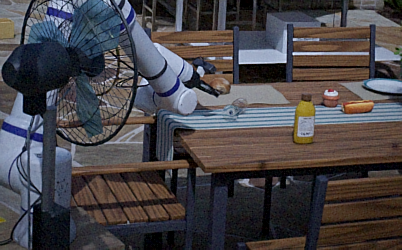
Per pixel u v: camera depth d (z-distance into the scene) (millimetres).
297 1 10130
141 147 5420
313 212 2642
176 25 7577
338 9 10305
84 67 2296
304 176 5092
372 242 2763
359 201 2694
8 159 2909
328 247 2712
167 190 3647
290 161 3199
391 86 4250
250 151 3275
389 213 2742
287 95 4026
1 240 2876
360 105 3795
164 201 3535
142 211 3430
